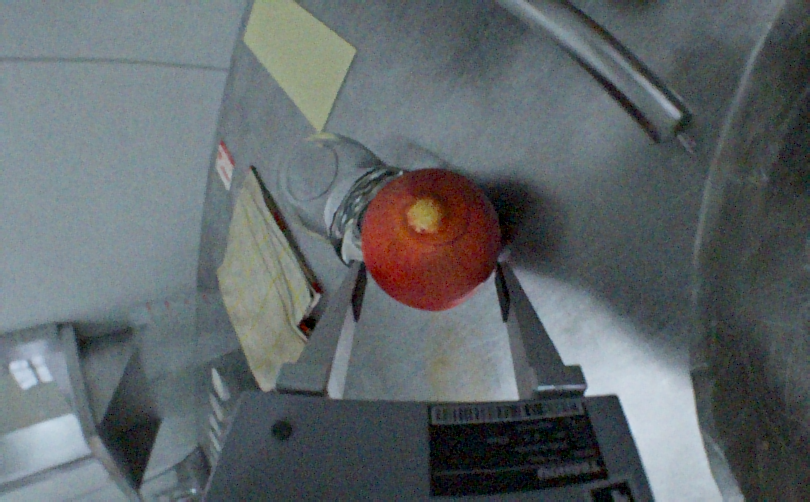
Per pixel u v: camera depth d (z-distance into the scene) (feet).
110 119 1.165
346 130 0.900
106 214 1.419
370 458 0.306
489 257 0.534
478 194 0.536
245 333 1.450
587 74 0.459
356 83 0.849
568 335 0.604
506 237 0.657
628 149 0.489
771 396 0.301
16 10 0.666
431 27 0.677
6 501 1.962
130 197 1.462
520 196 0.624
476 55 0.626
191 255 1.978
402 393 0.924
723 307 0.263
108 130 1.187
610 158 0.510
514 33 0.568
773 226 0.323
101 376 1.669
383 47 0.771
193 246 1.945
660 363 0.502
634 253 0.510
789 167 0.298
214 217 1.677
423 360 0.851
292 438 0.320
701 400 0.235
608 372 0.563
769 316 0.331
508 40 0.579
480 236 0.511
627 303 0.528
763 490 0.224
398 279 0.523
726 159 0.206
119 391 2.275
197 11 1.117
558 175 0.572
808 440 0.271
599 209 0.536
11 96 0.816
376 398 1.005
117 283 1.709
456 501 0.272
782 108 0.239
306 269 1.118
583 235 0.561
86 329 1.724
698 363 0.236
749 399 0.278
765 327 0.329
